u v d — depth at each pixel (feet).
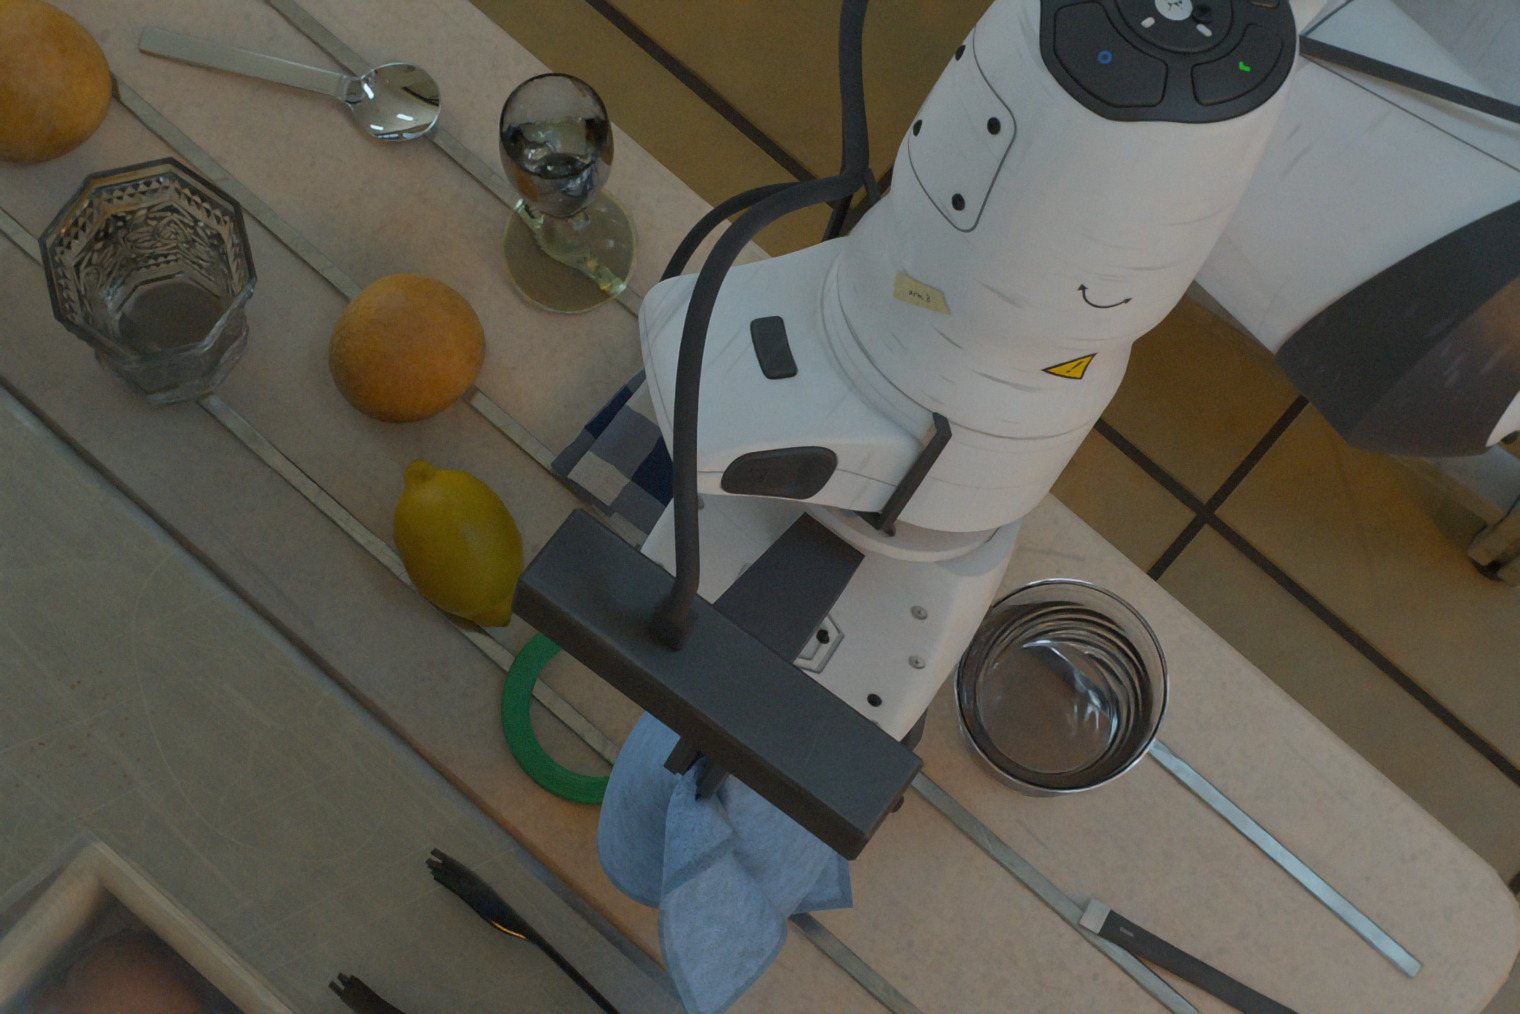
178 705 4.536
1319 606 7.582
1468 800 7.497
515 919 4.391
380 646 4.759
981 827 4.712
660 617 3.196
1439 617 7.574
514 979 4.472
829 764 3.222
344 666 4.753
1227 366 7.678
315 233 4.871
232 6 4.934
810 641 3.504
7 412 4.609
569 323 4.850
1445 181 3.108
